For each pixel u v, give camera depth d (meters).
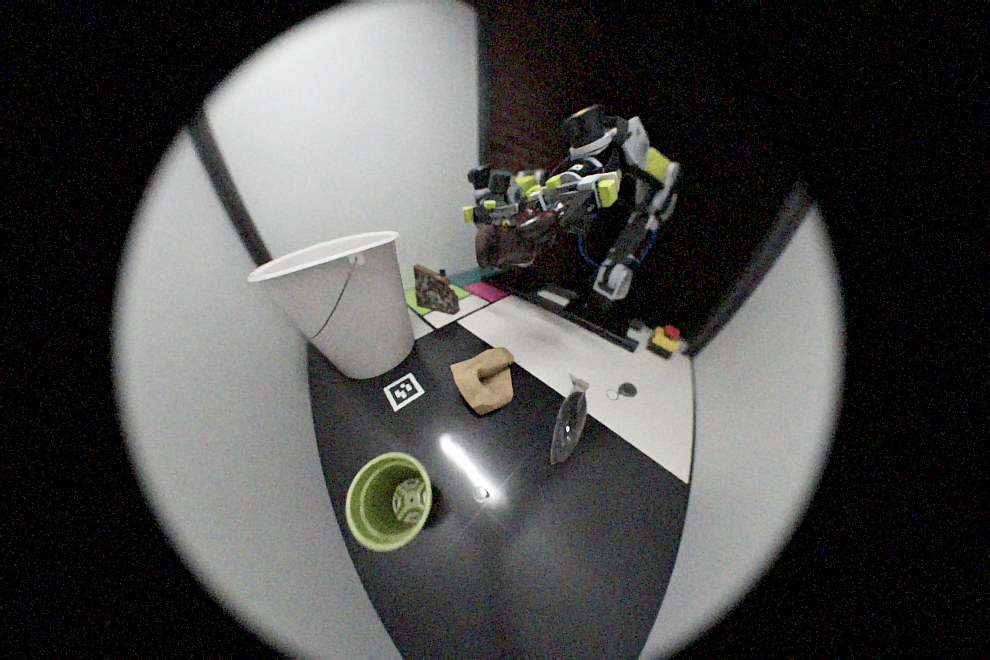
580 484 0.213
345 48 0.171
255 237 0.273
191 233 0.117
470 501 0.204
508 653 0.081
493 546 0.164
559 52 0.454
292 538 0.101
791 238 0.132
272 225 0.305
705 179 1.609
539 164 0.846
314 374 0.364
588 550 0.151
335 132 0.283
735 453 0.140
